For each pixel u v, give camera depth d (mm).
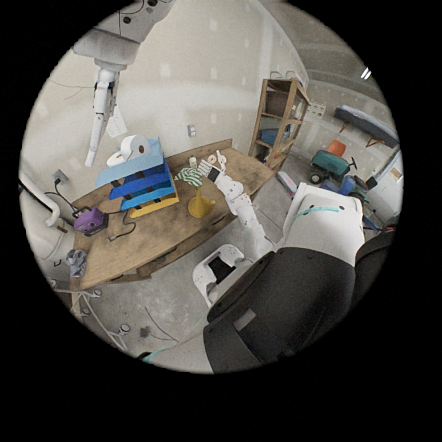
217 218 520
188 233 450
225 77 621
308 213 91
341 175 1315
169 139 716
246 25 311
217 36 348
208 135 921
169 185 556
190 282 788
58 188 280
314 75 1125
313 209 86
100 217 389
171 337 311
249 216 366
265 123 1390
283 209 1458
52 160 206
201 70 501
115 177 306
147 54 277
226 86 684
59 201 301
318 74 998
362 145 984
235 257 730
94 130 79
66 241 256
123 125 453
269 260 79
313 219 77
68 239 278
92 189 488
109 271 251
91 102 258
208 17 217
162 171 499
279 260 66
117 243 363
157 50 287
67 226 317
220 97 729
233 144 1229
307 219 85
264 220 1345
